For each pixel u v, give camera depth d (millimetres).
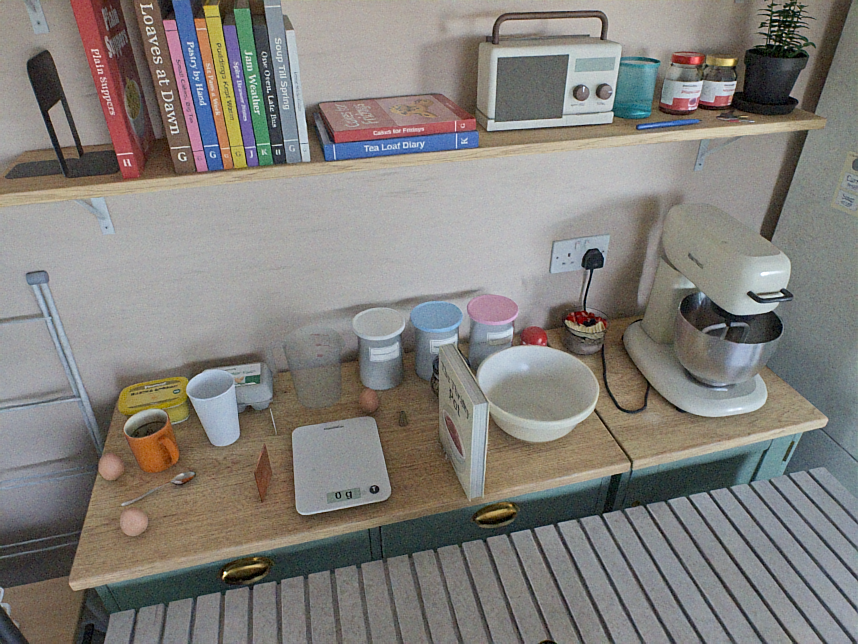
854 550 1021
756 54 1105
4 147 993
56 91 894
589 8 1111
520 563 1025
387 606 949
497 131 1057
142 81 993
